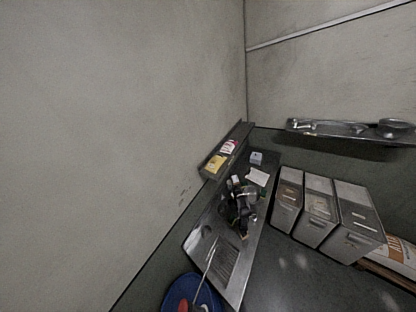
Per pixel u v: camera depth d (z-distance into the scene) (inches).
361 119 37.55
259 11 41.25
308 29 35.37
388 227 46.43
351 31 30.45
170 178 28.88
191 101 30.13
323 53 36.24
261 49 47.04
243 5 42.93
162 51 21.34
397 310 35.56
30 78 10.46
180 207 33.76
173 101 25.63
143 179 22.96
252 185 48.95
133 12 16.43
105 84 15.50
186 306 18.73
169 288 35.57
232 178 57.15
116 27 15.21
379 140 31.56
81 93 13.69
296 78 44.35
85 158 15.10
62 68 12.04
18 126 10.36
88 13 12.81
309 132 43.37
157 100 22.50
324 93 40.95
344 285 43.40
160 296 32.63
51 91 11.70
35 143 11.40
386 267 40.44
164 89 23.28
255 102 60.37
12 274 11.28
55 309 14.55
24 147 10.85
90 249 17.10
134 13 16.55
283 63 44.69
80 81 13.42
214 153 43.33
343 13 29.86
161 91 22.83
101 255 18.52
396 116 32.07
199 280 34.28
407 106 29.92
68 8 11.53
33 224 12.08
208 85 34.53
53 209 13.25
